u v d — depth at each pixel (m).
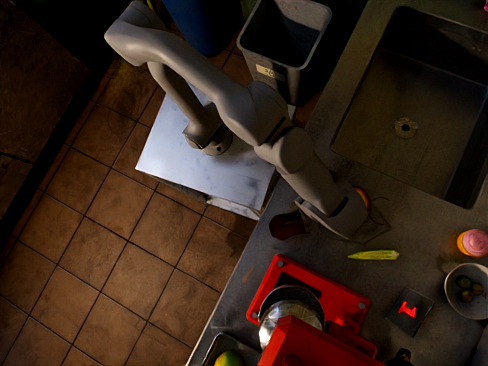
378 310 0.735
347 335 0.549
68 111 1.931
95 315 1.675
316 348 0.345
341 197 0.565
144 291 1.666
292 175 0.501
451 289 0.714
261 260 0.790
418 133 1.001
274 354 0.349
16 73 1.395
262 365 0.354
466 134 0.982
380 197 0.783
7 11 1.253
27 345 1.690
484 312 0.675
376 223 0.772
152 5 1.754
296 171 0.489
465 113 0.994
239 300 0.779
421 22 0.896
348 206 0.576
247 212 1.523
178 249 1.685
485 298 0.695
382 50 1.068
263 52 1.641
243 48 1.344
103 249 1.738
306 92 1.760
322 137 0.829
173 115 0.957
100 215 1.777
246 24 1.364
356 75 0.849
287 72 1.364
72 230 1.782
